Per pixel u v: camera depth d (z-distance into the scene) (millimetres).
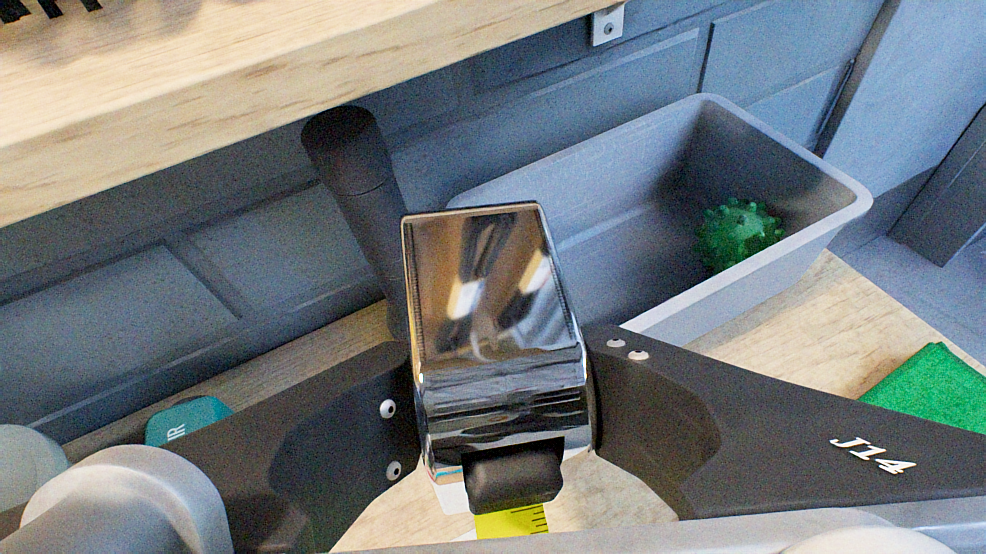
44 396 335
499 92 340
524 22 145
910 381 310
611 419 105
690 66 403
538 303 109
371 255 287
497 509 112
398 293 314
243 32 128
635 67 377
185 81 116
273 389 374
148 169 125
